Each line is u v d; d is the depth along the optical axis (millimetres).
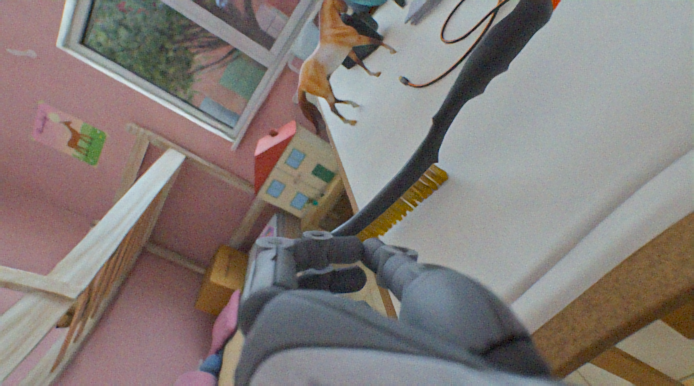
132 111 1968
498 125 239
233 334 1858
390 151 379
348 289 164
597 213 147
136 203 1445
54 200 2184
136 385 1650
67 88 1838
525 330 65
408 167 255
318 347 65
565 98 194
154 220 2294
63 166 2071
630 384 636
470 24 352
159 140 1993
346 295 1788
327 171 1895
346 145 524
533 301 155
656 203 129
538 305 152
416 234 266
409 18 502
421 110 360
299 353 65
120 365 1678
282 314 75
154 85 2007
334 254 154
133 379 1664
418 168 252
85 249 1096
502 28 192
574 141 175
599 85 177
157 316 2052
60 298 921
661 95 147
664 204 127
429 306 75
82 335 1616
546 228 168
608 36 187
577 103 185
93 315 1711
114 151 2077
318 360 63
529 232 176
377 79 551
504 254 184
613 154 153
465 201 234
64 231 2096
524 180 195
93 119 1951
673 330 623
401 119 394
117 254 1526
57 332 1624
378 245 160
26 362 1472
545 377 56
